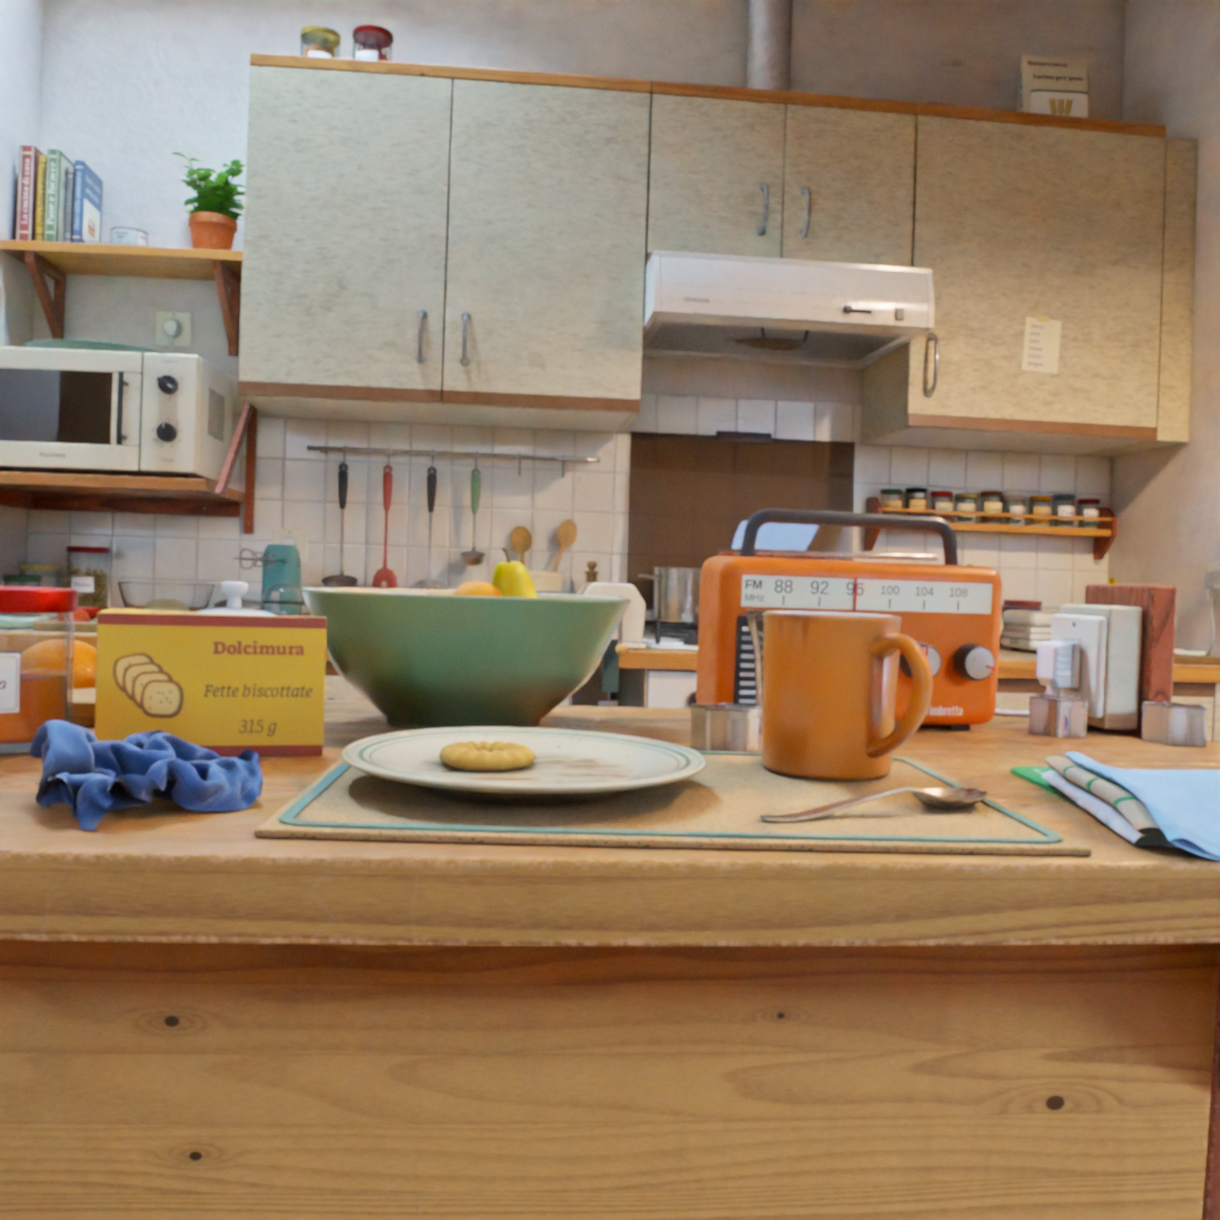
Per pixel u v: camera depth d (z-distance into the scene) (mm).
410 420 2656
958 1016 759
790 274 2313
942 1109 760
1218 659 2311
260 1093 716
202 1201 714
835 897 458
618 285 2409
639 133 2404
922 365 2476
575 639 780
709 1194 746
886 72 2786
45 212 2443
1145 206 2516
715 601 872
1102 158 2503
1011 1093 764
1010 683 2253
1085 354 2512
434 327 2374
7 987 699
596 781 556
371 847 456
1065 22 2827
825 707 622
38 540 2620
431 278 2371
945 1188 761
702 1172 745
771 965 745
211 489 2340
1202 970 775
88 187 2505
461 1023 727
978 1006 760
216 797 510
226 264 2499
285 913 437
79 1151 706
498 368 2389
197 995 711
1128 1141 773
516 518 2725
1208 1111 779
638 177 2406
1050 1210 769
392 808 514
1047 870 466
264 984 714
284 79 2331
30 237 2453
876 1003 753
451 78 2366
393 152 2356
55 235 2446
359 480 2687
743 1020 745
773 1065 747
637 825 497
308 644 671
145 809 510
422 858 443
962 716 896
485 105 2371
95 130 2612
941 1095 759
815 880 457
